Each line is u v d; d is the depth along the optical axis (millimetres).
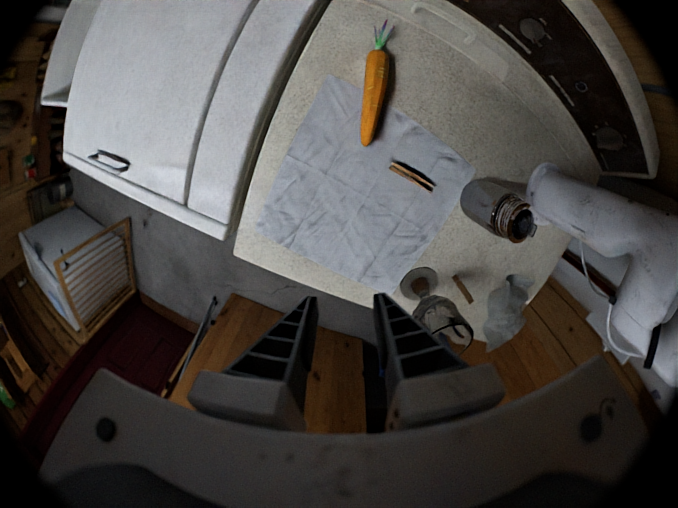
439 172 292
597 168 228
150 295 1714
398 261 360
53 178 1032
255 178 313
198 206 335
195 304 1687
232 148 293
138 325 1561
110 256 1272
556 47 104
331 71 240
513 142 255
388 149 285
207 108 267
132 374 1149
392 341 64
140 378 1176
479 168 283
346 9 190
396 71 234
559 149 240
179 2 154
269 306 1618
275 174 309
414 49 214
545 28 90
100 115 240
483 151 271
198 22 185
